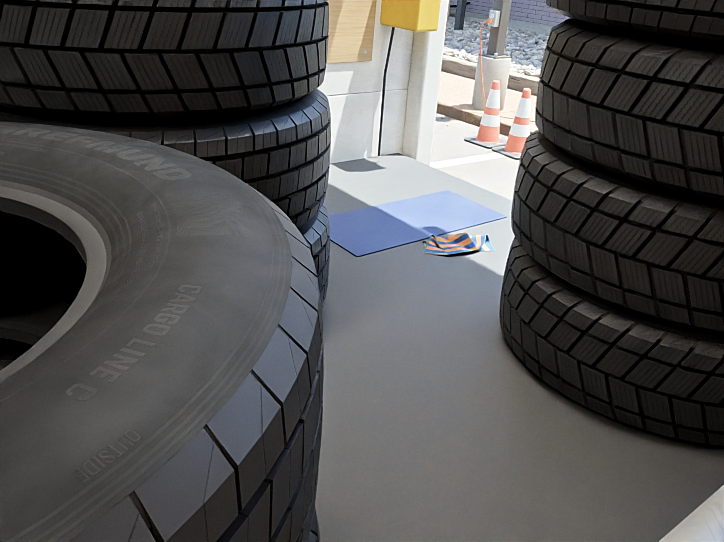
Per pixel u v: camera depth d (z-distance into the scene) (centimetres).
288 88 93.0
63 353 32.4
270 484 32.3
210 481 27.4
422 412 100.8
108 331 34.0
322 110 105.6
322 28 98.8
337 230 161.7
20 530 22.8
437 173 209.5
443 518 82.2
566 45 93.0
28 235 77.3
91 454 26.1
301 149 98.8
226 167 89.0
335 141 209.5
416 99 217.3
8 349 71.2
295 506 36.8
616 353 94.9
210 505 27.1
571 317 99.2
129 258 44.2
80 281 79.1
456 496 85.7
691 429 94.5
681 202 85.1
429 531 80.2
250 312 37.1
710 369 89.6
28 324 72.7
